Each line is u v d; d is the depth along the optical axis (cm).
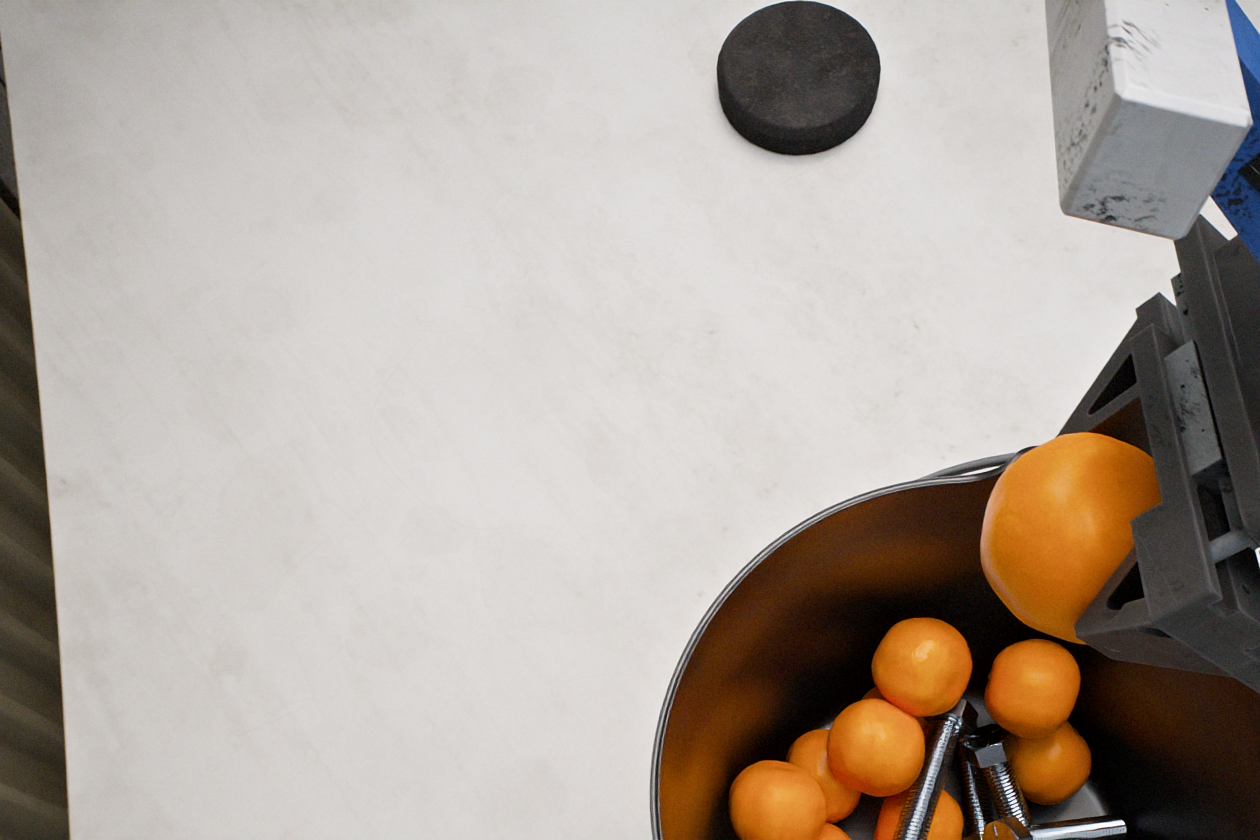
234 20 107.4
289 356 96.7
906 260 98.9
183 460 93.8
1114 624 33.2
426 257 99.7
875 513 68.7
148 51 106.4
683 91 104.7
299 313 98.0
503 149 103.0
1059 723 75.1
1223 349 31.8
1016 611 37.0
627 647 88.3
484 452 93.8
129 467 93.7
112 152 103.1
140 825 84.6
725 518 91.6
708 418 94.5
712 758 71.8
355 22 107.3
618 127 103.6
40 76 105.5
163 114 104.3
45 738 113.5
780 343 96.6
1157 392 32.9
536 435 94.2
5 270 127.7
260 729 86.7
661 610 89.2
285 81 105.4
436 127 103.8
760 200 101.1
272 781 85.5
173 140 103.5
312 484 93.0
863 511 68.1
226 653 88.6
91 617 89.7
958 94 104.1
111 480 93.3
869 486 92.3
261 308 98.2
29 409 129.2
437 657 88.3
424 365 96.4
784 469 92.9
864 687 85.6
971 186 101.1
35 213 101.1
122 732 86.8
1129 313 96.9
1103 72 23.7
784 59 102.4
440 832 84.1
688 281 98.6
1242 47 25.9
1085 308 97.1
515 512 92.1
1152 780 78.0
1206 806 72.8
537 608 89.4
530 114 104.1
